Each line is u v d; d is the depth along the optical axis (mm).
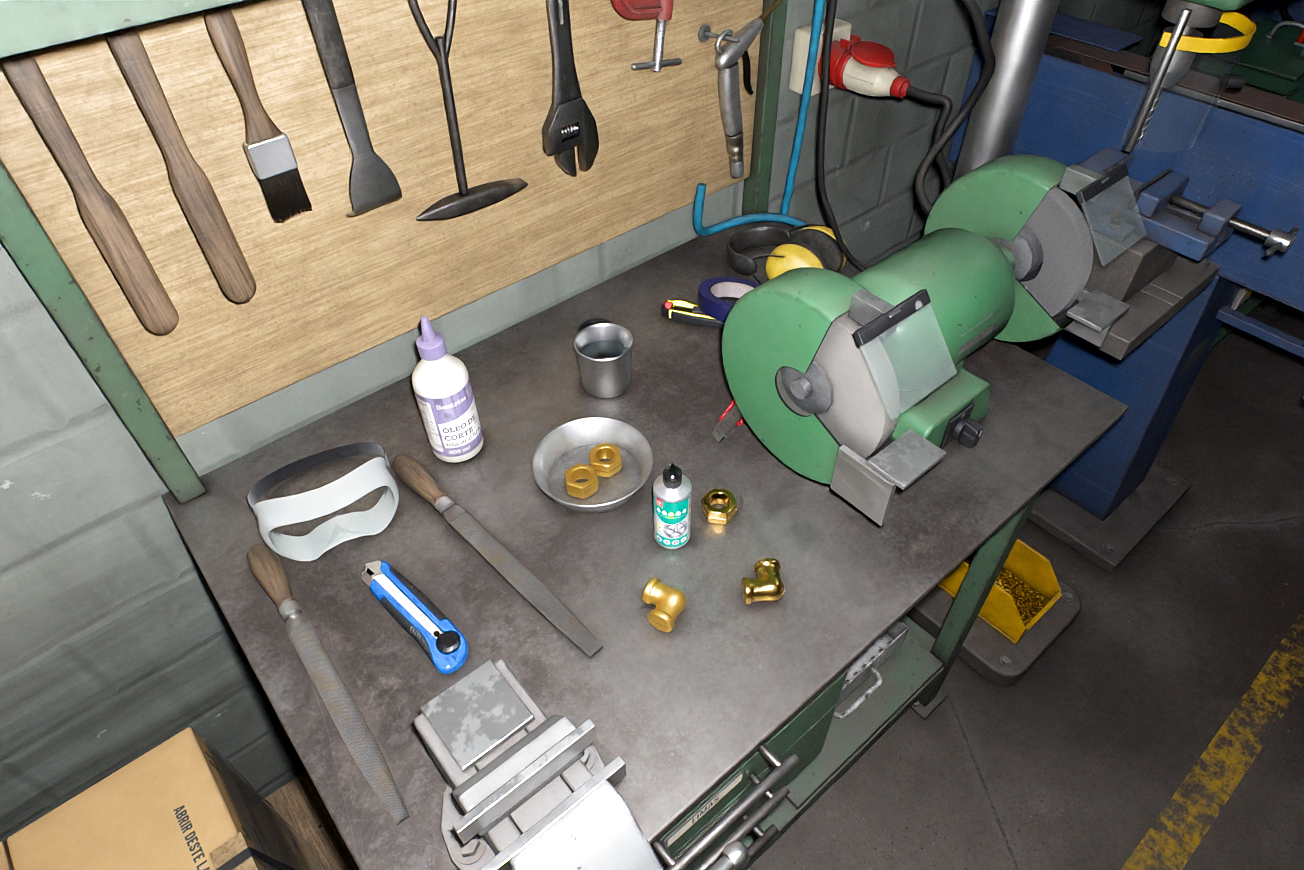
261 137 770
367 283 994
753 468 1000
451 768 642
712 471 998
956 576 1780
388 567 883
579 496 962
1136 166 1488
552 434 1004
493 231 1076
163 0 513
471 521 929
